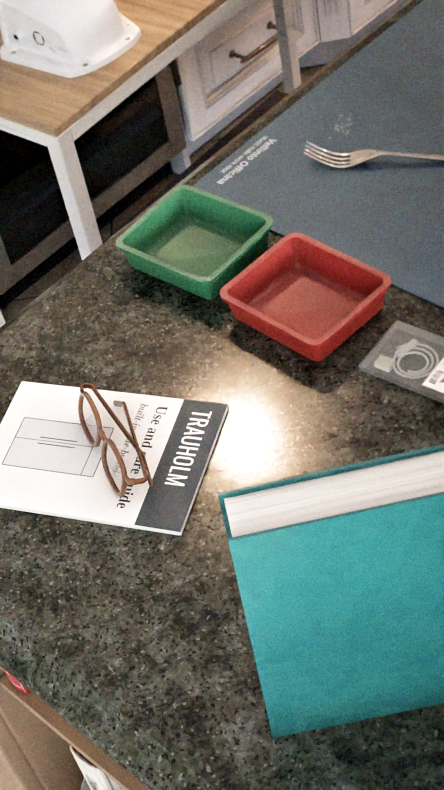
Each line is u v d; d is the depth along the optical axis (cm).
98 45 176.5
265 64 277.7
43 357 125.6
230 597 102.7
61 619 105.4
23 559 110.4
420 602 81.1
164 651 101.0
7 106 175.9
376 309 117.3
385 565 77.5
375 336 116.5
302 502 75.0
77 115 171.6
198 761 94.3
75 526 111.2
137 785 139.7
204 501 109.4
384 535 75.1
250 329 121.0
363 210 127.2
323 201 129.6
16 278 257.7
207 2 180.8
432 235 122.6
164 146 268.2
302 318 119.8
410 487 73.7
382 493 74.0
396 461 75.1
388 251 122.7
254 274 121.4
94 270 131.9
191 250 129.7
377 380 113.1
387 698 90.7
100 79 174.5
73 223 184.4
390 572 78.2
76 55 176.2
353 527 74.2
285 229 128.3
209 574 104.6
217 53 265.5
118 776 141.0
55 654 103.4
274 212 130.3
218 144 247.5
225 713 96.3
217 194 134.4
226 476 110.6
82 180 178.5
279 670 86.3
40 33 177.3
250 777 92.5
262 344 119.4
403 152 129.7
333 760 91.6
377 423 110.1
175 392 118.2
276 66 281.4
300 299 121.5
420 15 146.6
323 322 118.8
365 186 129.5
